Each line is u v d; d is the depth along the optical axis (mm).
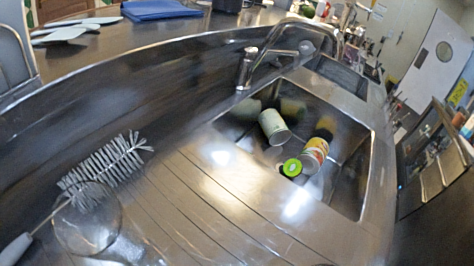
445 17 1218
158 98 391
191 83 456
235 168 301
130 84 312
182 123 351
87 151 259
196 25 348
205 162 298
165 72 368
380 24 2501
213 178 277
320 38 1274
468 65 1532
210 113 387
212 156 309
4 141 110
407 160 1472
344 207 360
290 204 268
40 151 204
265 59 663
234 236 221
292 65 678
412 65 1940
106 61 198
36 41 205
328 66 944
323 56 934
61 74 160
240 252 204
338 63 900
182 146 310
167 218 221
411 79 2039
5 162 144
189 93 424
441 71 1627
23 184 175
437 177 856
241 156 321
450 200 617
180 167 282
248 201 260
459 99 1887
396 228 1033
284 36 764
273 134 558
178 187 257
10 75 114
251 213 249
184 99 405
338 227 247
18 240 103
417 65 1881
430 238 616
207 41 333
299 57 773
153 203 231
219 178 279
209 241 210
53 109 163
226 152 321
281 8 980
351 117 500
